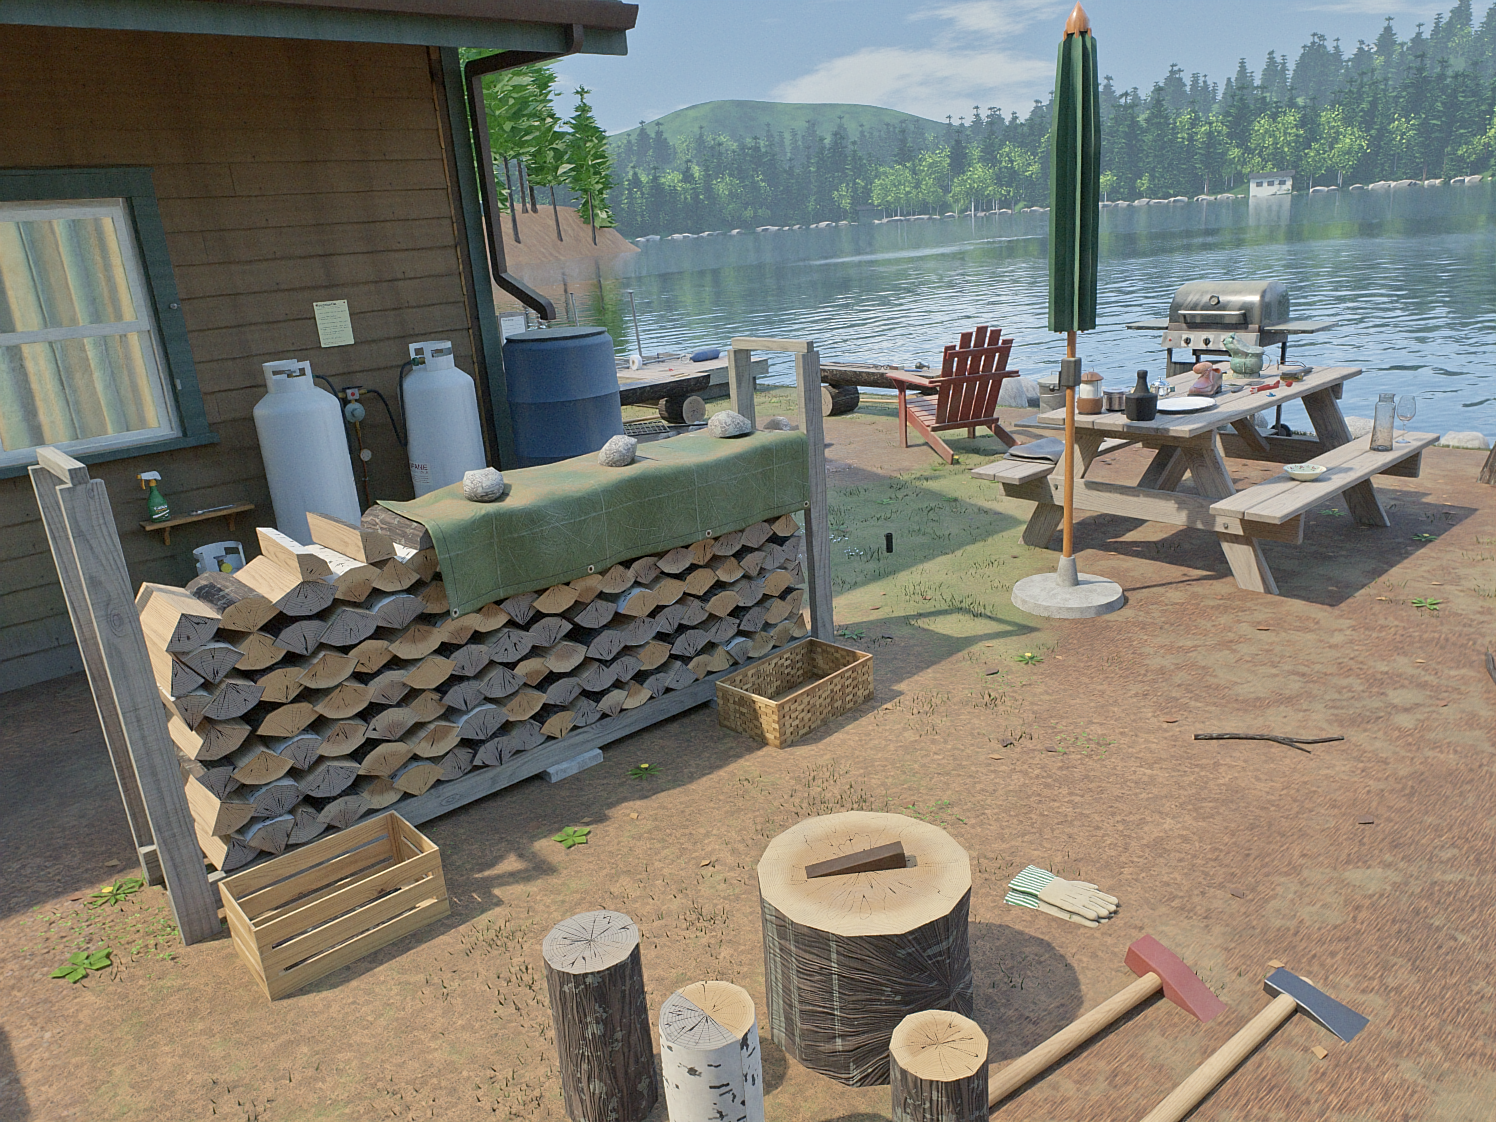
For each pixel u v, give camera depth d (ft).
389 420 17.793
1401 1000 7.409
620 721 11.820
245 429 16.340
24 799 11.738
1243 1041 7.034
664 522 11.490
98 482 7.938
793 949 6.938
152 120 14.789
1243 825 9.583
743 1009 6.022
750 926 8.705
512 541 10.318
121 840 10.742
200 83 15.092
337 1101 7.220
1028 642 13.940
